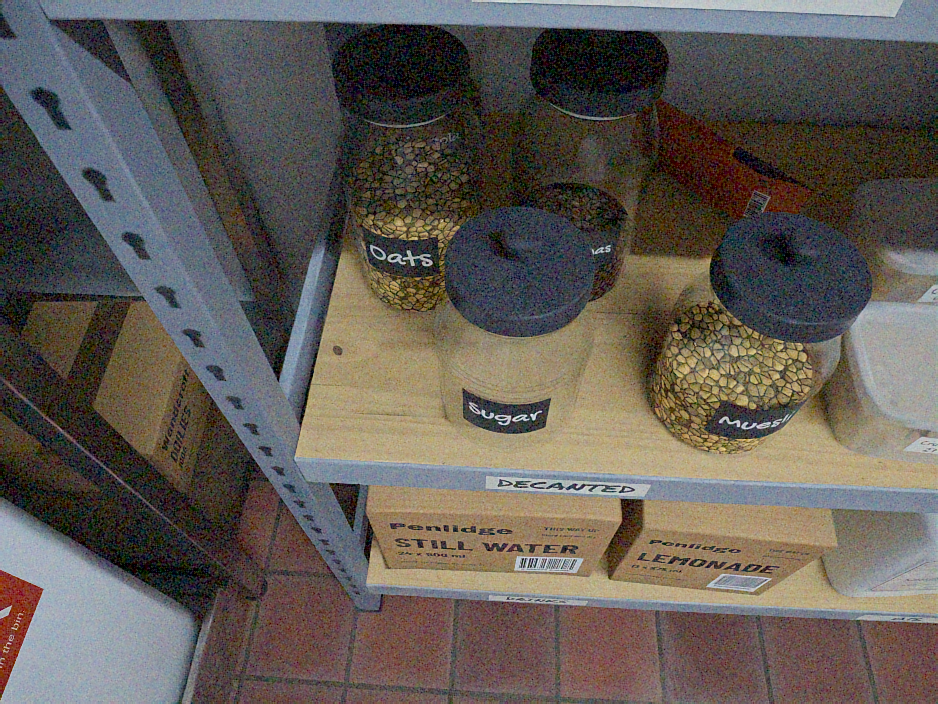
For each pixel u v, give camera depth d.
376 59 0.427
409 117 0.416
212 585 0.864
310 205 0.928
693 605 0.828
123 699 0.635
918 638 0.942
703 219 0.648
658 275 0.608
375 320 0.581
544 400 0.439
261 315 1.035
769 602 0.823
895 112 0.743
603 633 0.953
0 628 0.466
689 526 0.661
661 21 0.200
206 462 0.894
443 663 0.932
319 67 0.743
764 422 0.448
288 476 0.534
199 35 0.717
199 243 0.331
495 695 0.908
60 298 1.058
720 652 0.936
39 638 0.509
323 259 0.629
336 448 0.511
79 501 0.863
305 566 1.010
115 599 0.616
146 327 0.875
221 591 0.804
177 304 0.339
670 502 0.676
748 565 0.728
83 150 0.255
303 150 0.845
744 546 0.678
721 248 0.401
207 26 0.707
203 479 0.880
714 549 0.696
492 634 0.953
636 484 0.505
